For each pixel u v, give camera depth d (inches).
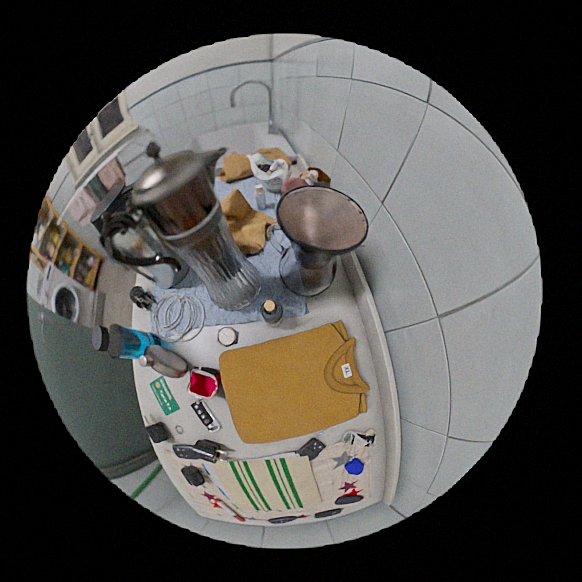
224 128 29.74
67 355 10.18
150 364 7.94
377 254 11.23
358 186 11.01
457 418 3.69
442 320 6.14
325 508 5.94
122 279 51.14
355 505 5.61
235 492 6.98
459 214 3.98
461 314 4.86
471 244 3.79
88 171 15.44
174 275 12.92
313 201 8.84
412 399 8.21
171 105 16.47
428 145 3.73
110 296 48.37
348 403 9.69
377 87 3.38
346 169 11.69
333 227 9.37
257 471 8.30
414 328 8.43
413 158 5.12
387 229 9.42
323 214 9.28
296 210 8.77
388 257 10.04
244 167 18.13
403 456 7.26
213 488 7.00
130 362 31.41
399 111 3.75
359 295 12.78
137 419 23.61
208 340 12.39
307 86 9.62
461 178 3.01
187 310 13.17
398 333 10.10
